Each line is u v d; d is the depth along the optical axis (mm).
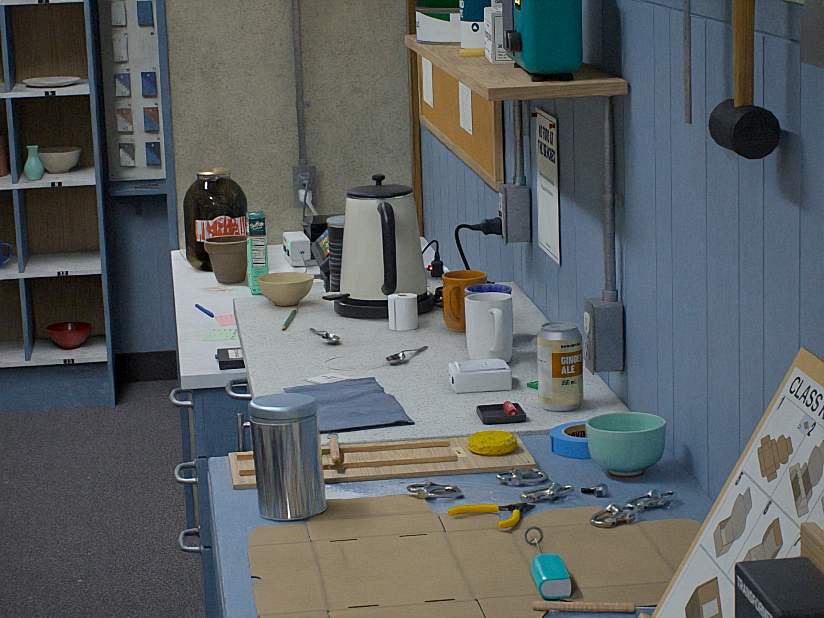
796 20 2203
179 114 5301
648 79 2877
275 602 2335
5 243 6788
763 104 2343
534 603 2278
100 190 6715
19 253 6722
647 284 2956
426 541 2525
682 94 2697
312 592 2363
